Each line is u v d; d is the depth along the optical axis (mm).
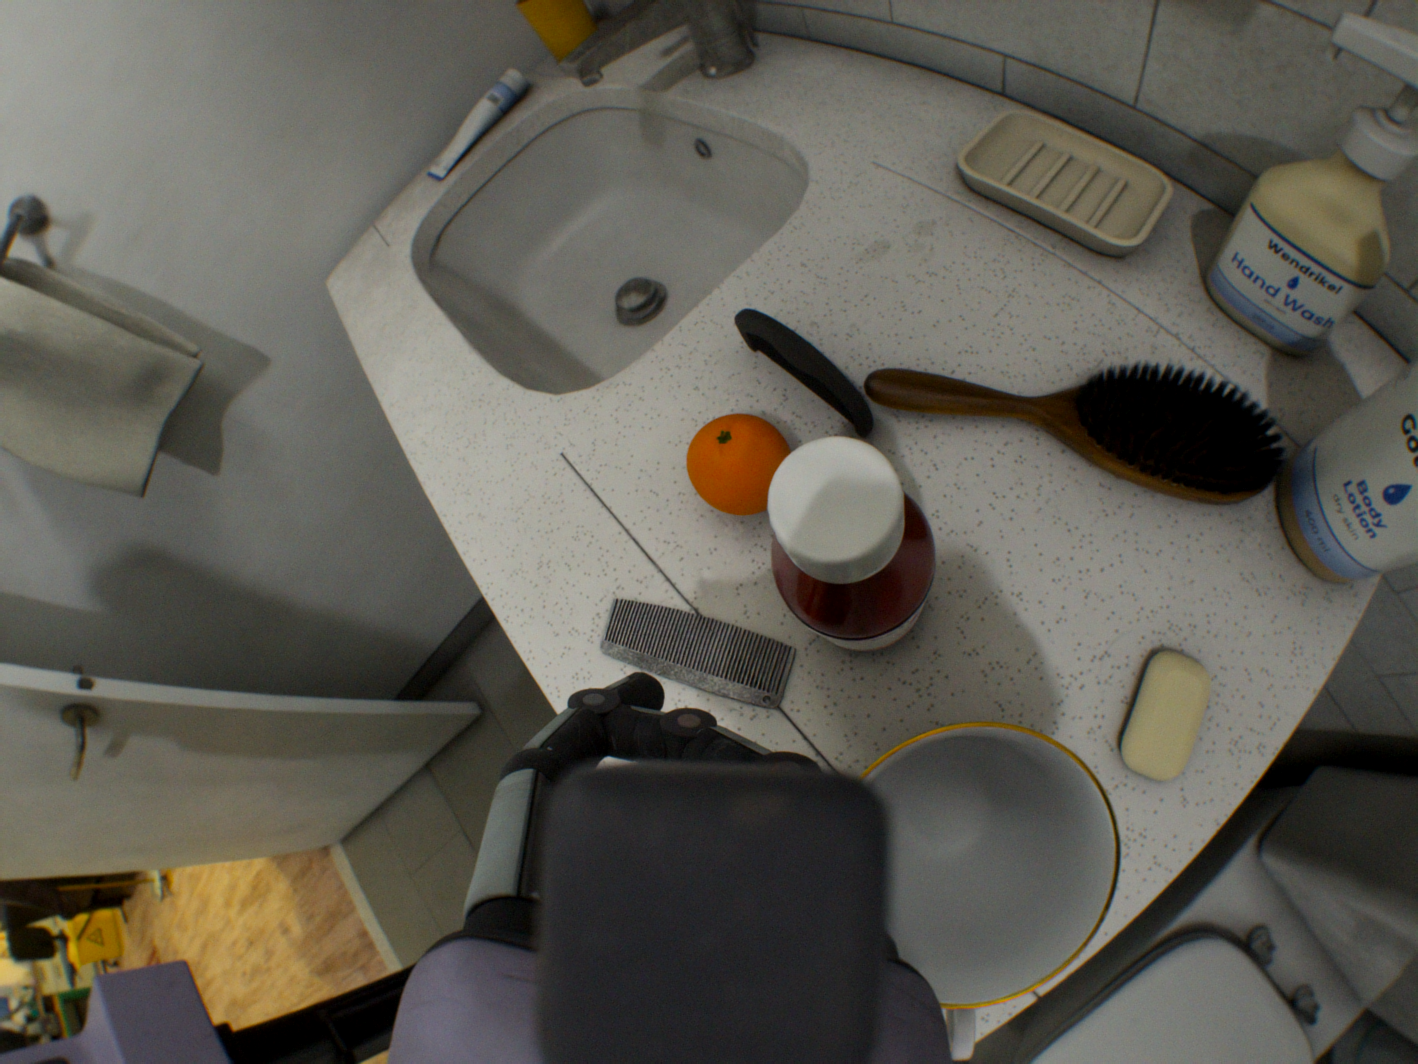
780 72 353
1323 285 126
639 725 147
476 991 58
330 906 1433
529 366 544
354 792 1240
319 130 435
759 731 246
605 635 284
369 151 495
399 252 494
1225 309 190
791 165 357
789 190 397
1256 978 314
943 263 263
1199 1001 338
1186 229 208
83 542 515
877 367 265
